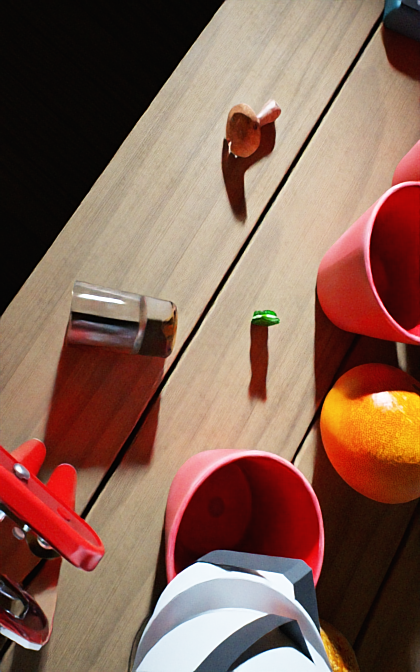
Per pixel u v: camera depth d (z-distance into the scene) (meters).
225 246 0.376
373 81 0.427
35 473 0.249
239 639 0.118
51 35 1.200
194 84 0.378
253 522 0.352
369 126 0.422
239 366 0.371
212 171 0.377
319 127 0.410
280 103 0.399
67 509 0.180
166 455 0.350
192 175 0.372
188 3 1.313
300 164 0.400
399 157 0.429
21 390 0.326
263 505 0.341
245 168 0.385
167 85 0.372
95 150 1.214
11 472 0.164
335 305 0.360
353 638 0.382
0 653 0.332
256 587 0.153
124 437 0.343
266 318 0.351
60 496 0.230
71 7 1.220
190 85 0.377
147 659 0.134
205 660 0.114
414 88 0.440
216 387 0.365
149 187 0.362
